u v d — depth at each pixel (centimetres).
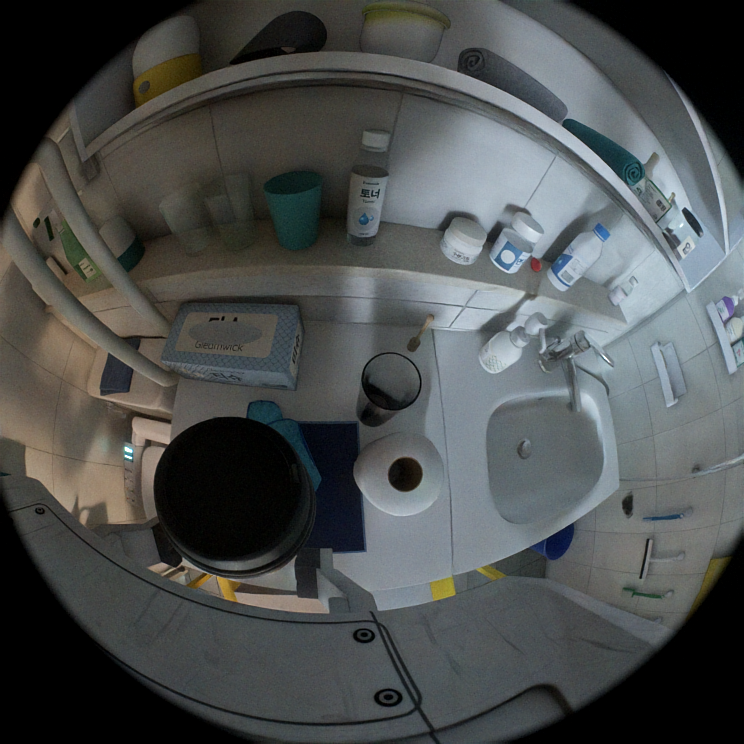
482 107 10.1
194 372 30.5
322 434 35.2
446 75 6.8
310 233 28.0
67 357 26.3
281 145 20.8
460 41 7.1
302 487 6.7
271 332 31.7
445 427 39.3
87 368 36.5
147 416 71.6
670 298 42.9
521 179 25.4
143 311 25.1
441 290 36.5
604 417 46.5
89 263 18.0
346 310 40.7
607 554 51.5
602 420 46.1
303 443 33.8
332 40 7.6
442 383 42.6
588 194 23.8
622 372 74.1
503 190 28.1
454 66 10.8
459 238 30.0
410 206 32.6
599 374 52.7
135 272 24.0
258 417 33.6
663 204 10.4
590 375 51.5
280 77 7.2
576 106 10.1
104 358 34.0
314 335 42.3
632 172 8.7
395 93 15.6
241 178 24.0
